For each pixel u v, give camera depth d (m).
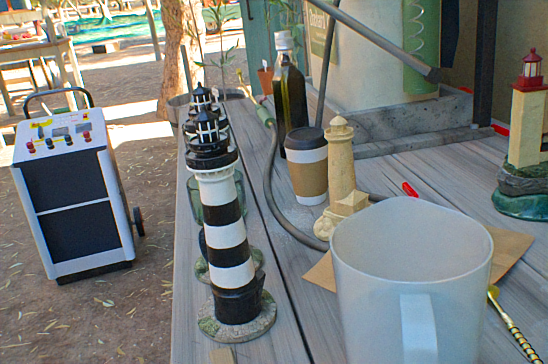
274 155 0.947
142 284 1.941
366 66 0.879
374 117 0.881
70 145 1.890
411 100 0.908
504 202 0.621
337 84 0.955
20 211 2.813
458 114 0.904
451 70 1.146
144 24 17.775
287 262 0.588
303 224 0.672
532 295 0.477
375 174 0.800
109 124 4.440
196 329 0.494
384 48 0.778
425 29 0.798
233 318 0.470
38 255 2.279
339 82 0.944
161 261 2.088
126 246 1.978
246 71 6.235
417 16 0.772
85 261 1.960
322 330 0.469
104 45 10.549
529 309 0.460
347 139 0.587
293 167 0.697
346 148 0.594
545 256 0.534
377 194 0.703
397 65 0.879
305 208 0.717
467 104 0.899
